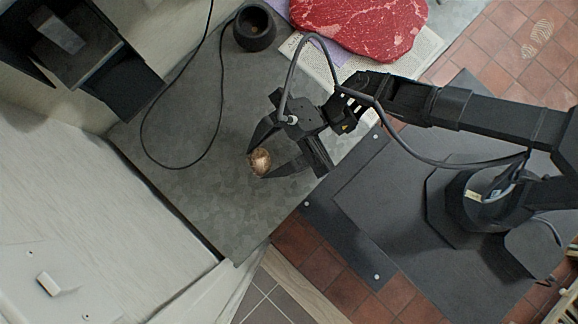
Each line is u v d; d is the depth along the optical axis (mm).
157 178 640
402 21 656
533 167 730
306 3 661
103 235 359
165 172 641
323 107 501
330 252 1501
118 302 285
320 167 503
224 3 662
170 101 659
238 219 629
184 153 646
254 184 638
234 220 629
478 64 1610
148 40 571
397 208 720
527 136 350
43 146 417
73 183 402
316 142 516
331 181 1525
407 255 707
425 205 720
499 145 737
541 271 649
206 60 669
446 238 702
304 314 1466
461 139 738
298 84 663
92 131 637
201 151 646
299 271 1487
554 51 1619
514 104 369
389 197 723
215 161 643
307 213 1507
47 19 340
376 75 459
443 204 711
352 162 1536
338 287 1480
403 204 721
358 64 667
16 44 379
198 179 639
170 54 650
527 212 531
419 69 666
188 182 638
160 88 539
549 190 484
